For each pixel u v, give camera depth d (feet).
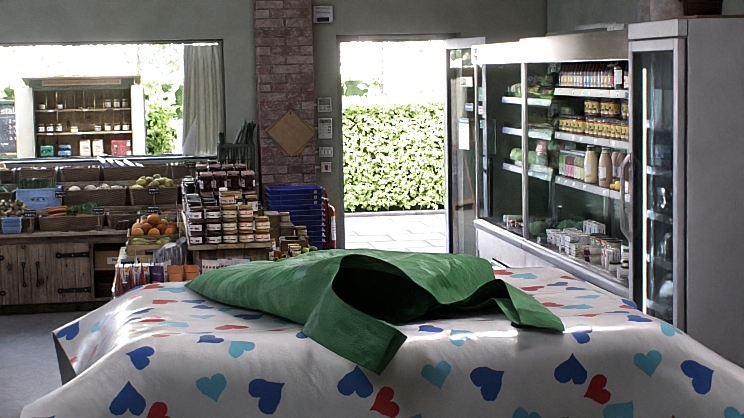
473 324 4.919
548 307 5.364
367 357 4.602
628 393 4.851
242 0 38.217
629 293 24.243
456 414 4.742
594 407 4.840
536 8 39.508
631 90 23.775
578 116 30.449
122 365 4.637
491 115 37.157
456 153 39.456
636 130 23.811
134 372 4.621
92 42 38.283
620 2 33.326
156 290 5.850
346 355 4.630
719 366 4.889
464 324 4.919
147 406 4.598
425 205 59.070
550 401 4.805
